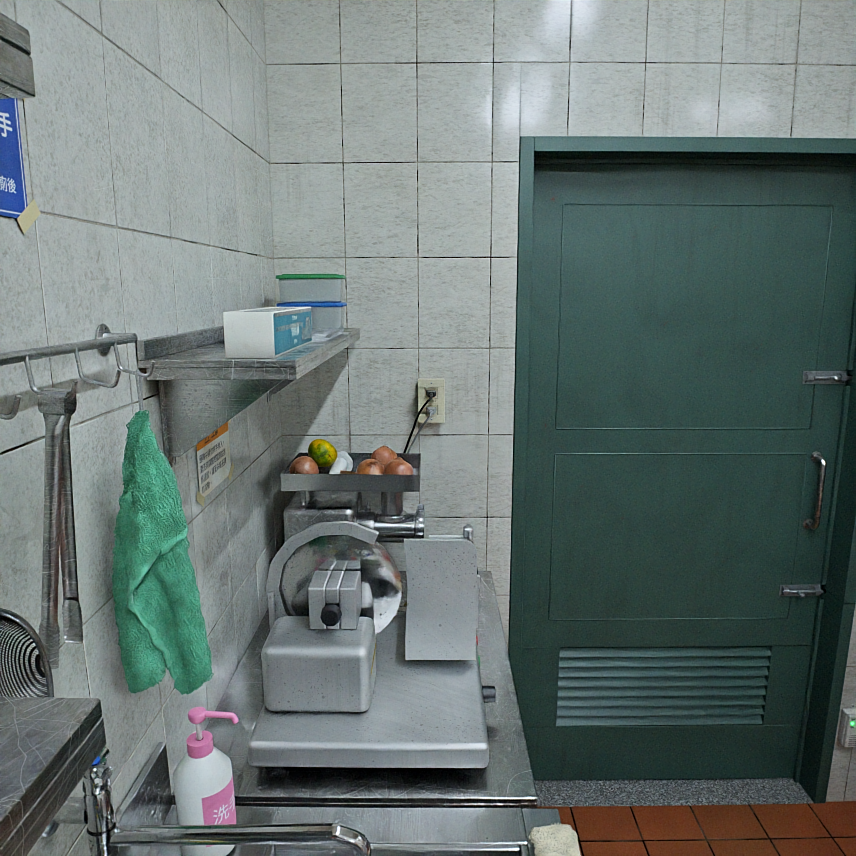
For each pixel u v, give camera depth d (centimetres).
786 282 198.5
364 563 133.4
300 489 170.0
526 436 196.7
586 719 229.7
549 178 193.4
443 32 175.9
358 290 189.5
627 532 214.5
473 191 183.9
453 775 116.9
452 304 190.0
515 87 178.4
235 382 109.6
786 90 177.8
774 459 209.3
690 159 190.4
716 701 227.4
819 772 218.3
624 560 216.4
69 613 73.8
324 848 101.5
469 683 132.6
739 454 209.0
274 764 115.3
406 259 187.7
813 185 192.9
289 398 195.8
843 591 206.3
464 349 192.5
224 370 100.7
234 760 120.7
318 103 179.7
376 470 171.1
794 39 175.2
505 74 177.8
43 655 60.1
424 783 115.0
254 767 118.9
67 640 74.4
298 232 186.5
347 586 125.5
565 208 195.0
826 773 218.4
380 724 120.0
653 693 226.7
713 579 217.4
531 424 207.8
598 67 177.2
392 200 184.5
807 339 201.8
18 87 29.4
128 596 85.6
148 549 85.4
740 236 196.0
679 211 194.8
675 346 202.6
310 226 186.1
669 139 180.1
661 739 229.3
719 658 225.2
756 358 203.1
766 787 228.6
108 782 75.0
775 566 216.3
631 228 195.9
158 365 100.7
